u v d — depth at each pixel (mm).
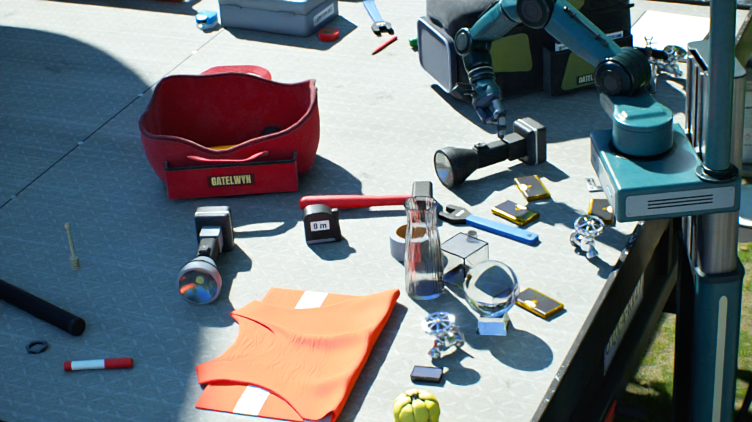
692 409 3466
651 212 3101
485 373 2885
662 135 3164
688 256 3373
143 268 3312
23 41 4537
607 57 3277
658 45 4184
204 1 4723
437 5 3908
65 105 4101
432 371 2882
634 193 3078
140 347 3039
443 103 3952
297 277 3238
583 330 2968
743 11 4382
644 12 4406
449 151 3506
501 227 3341
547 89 3931
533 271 3197
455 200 3490
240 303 3161
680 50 3965
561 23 3307
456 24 3828
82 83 4225
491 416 2765
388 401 2827
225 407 2836
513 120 3838
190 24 4560
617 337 3634
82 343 3064
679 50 3965
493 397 2816
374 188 3567
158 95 3687
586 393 3421
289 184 3545
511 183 3545
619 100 3259
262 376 2907
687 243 3389
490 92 3455
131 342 3057
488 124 3476
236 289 3211
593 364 3042
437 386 2858
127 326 3110
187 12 4650
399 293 3109
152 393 2896
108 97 4128
